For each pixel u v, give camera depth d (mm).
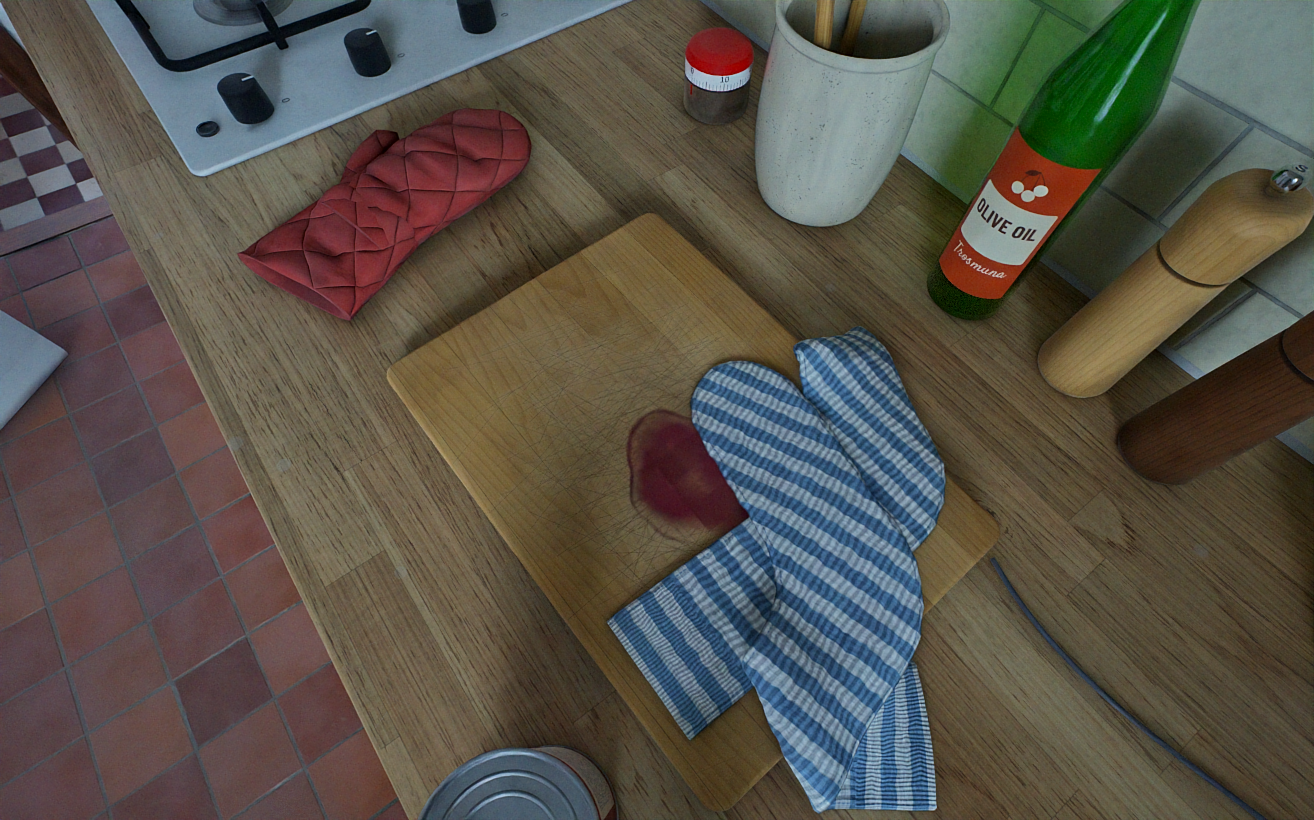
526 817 244
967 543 383
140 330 1574
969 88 487
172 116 573
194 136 562
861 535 376
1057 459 433
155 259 505
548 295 465
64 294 1621
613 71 619
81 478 1394
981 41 461
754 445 406
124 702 1191
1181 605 389
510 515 388
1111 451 436
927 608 365
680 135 577
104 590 1284
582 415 420
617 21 656
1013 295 497
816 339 431
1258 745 354
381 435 436
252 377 456
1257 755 352
